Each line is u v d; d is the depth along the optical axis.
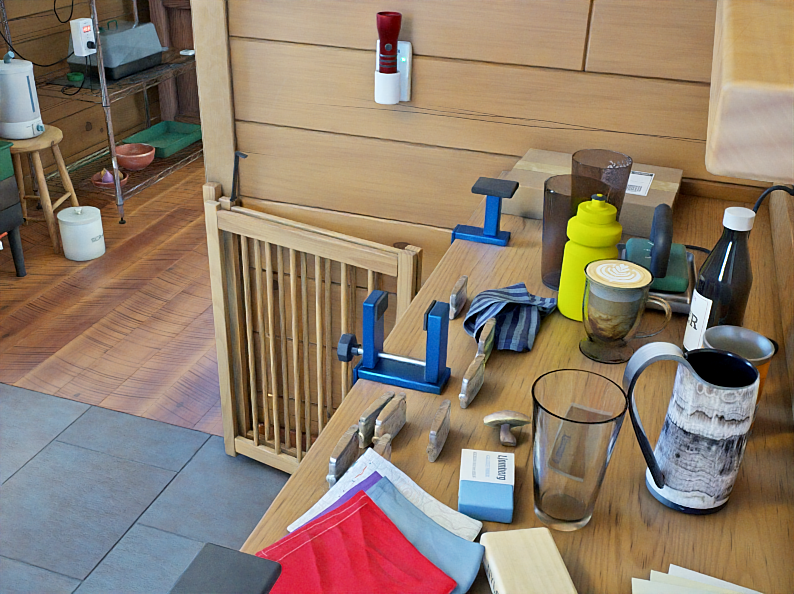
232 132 1.958
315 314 2.125
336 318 2.109
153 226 3.711
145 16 4.433
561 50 1.651
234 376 2.215
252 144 1.972
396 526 0.832
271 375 2.262
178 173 4.300
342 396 2.004
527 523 0.860
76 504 2.166
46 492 2.204
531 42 1.663
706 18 1.543
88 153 4.187
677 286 1.245
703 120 1.621
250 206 2.047
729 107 0.210
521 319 1.197
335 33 1.787
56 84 3.600
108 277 3.275
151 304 3.094
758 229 1.540
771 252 1.453
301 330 2.162
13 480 2.242
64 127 3.992
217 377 2.686
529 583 0.744
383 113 1.829
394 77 1.718
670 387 1.083
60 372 2.692
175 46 4.423
